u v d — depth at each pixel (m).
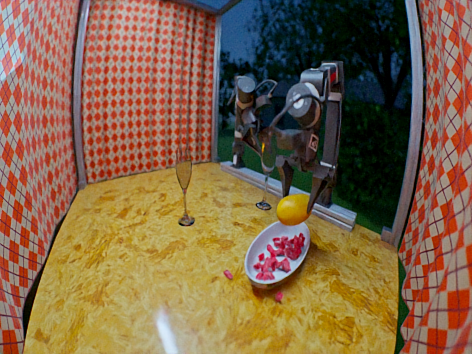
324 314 0.267
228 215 0.626
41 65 0.229
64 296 0.192
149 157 1.023
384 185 2.268
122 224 0.490
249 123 0.531
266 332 0.249
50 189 0.349
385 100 3.042
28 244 0.167
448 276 0.080
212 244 0.470
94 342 0.158
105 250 0.363
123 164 0.924
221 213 0.636
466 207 0.073
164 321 0.246
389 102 2.918
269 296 0.321
